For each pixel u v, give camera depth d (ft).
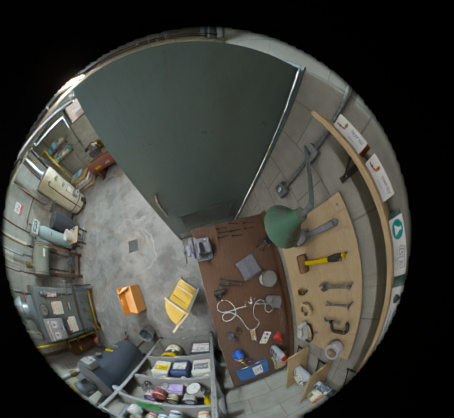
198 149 1.850
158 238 6.366
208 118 1.321
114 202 7.033
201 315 5.350
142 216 6.709
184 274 5.893
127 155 1.400
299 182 1.768
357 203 0.735
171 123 1.235
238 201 4.461
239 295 2.927
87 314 4.226
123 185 7.383
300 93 0.673
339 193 0.974
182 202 3.263
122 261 6.024
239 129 1.625
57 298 2.505
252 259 3.120
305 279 1.985
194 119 1.283
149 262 6.035
